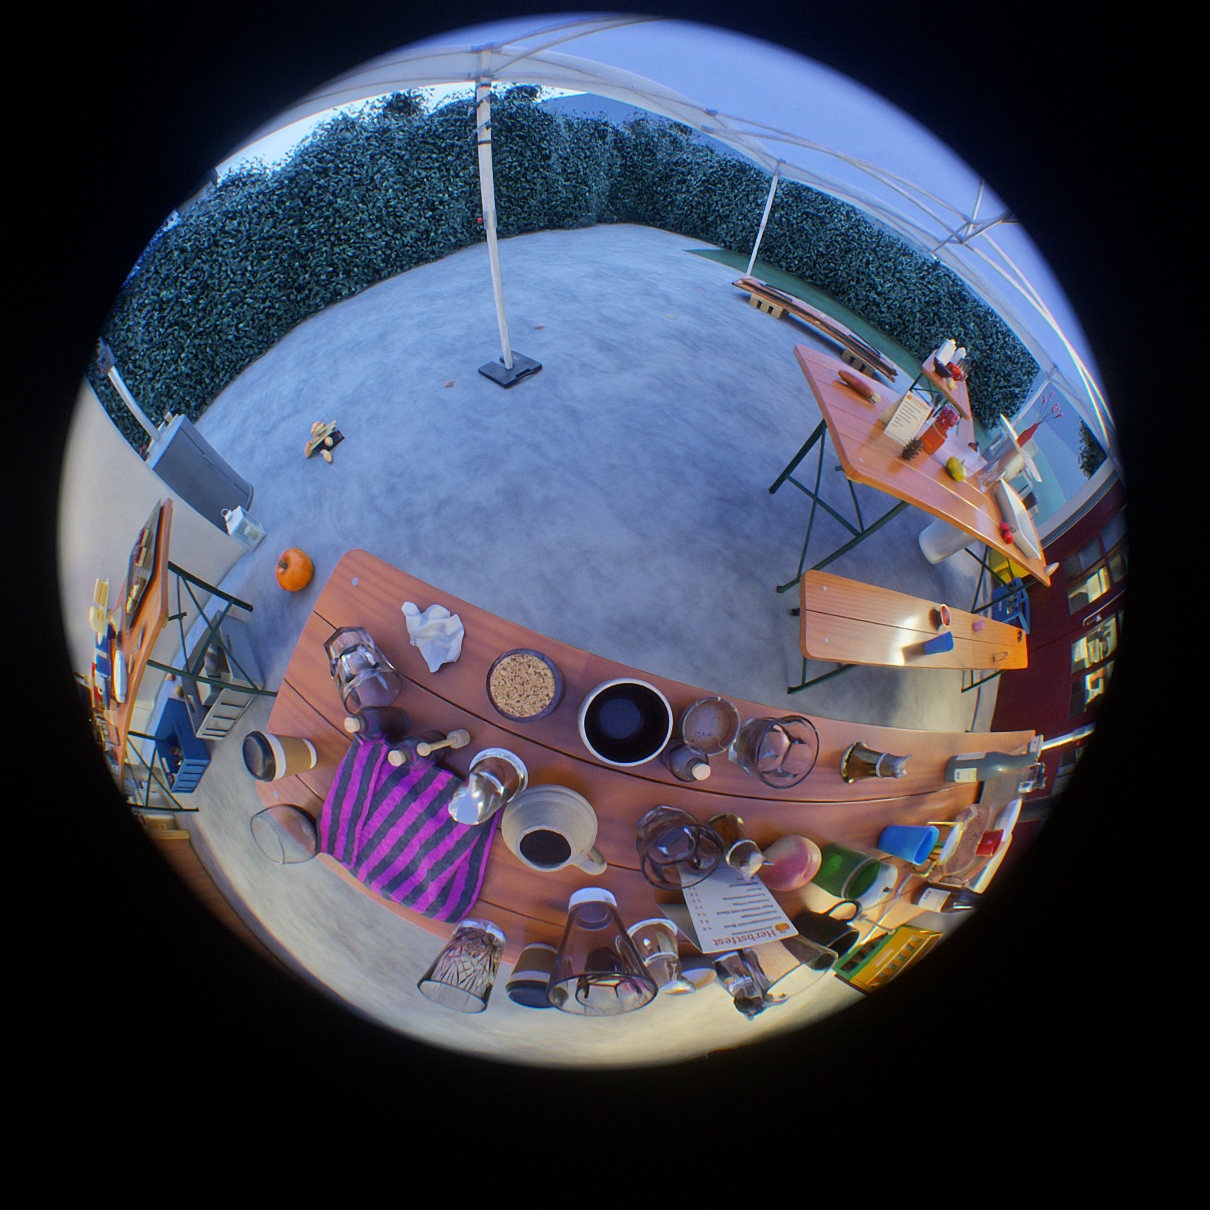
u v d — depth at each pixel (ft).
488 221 3.062
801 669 3.507
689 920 0.530
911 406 1.742
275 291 6.287
